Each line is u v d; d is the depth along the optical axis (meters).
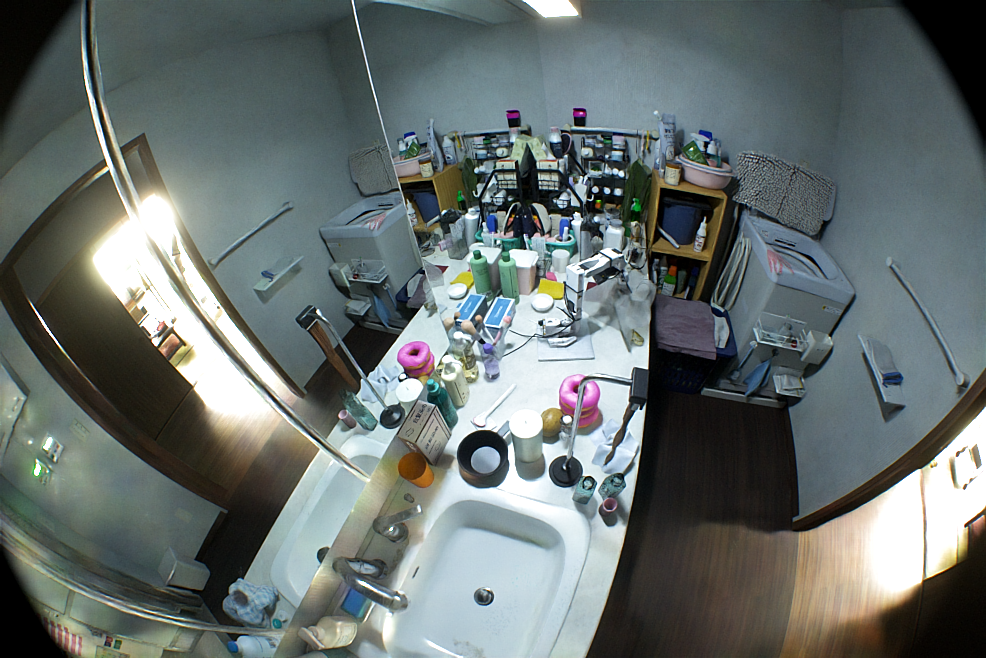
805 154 0.850
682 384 1.570
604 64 1.085
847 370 0.758
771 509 0.949
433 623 0.541
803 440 1.010
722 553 0.904
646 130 1.259
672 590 0.864
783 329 0.995
